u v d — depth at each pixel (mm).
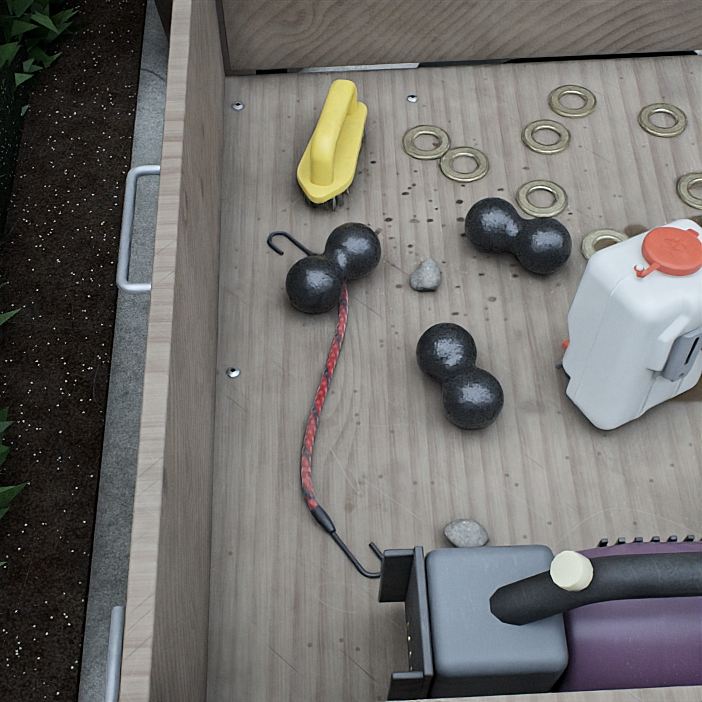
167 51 2205
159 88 2141
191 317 991
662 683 879
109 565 1553
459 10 1394
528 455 1115
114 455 1659
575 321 1081
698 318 1020
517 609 851
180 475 877
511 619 856
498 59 1521
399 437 1131
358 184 1342
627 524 1068
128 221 1013
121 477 1636
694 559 814
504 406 1150
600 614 881
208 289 1138
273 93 1442
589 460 1111
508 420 1140
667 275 1016
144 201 1965
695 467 1104
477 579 877
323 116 1290
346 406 1154
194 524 946
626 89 1433
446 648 853
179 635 833
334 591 1034
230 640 1007
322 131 1274
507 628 860
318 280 1182
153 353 854
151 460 797
